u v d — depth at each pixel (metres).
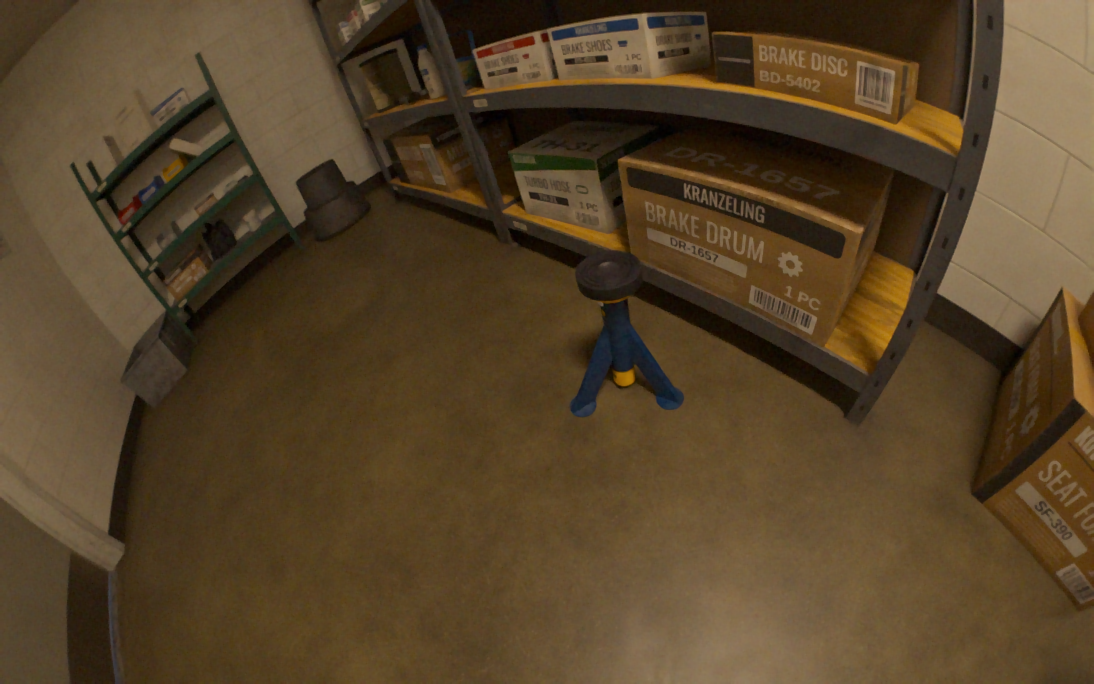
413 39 1.496
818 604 0.468
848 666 0.383
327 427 0.967
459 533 0.701
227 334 1.631
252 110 1.535
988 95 0.151
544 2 0.889
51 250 0.782
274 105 1.623
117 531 0.827
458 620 0.589
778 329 0.679
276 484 0.874
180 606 0.643
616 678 0.482
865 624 0.416
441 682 0.515
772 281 0.626
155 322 1.580
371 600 0.633
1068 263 0.283
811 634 0.441
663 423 0.761
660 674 0.472
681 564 0.580
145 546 0.809
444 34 0.773
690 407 0.770
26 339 0.536
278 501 0.835
